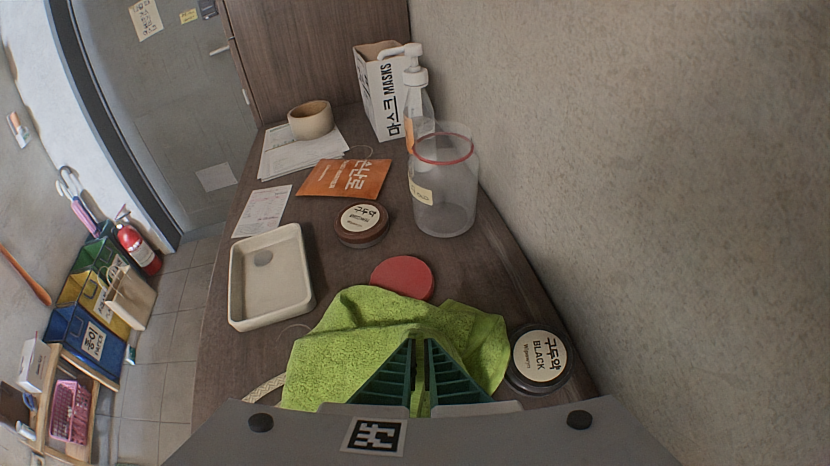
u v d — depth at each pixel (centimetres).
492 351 24.7
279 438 5.3
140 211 138.2
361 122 62.3
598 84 17.0
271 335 29.7
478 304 30.4
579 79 18.7
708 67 8.6
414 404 13.8
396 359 13.3
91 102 95.0
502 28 26.6
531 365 23.1
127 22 86.2
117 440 78.0
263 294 33.1
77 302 89.3
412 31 61.3
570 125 21.5
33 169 82.1
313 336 25.7
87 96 91.5
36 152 83.9
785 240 6.3
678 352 13.4
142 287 128.9
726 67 7.6
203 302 135.8
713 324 10.8
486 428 5.7
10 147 63.2
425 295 30.2
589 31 15.9
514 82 28.0
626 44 13.3
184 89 119.4
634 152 15.6
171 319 128.6
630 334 18.3
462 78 41.4
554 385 21.5
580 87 18.9
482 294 31.2
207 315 31.8
